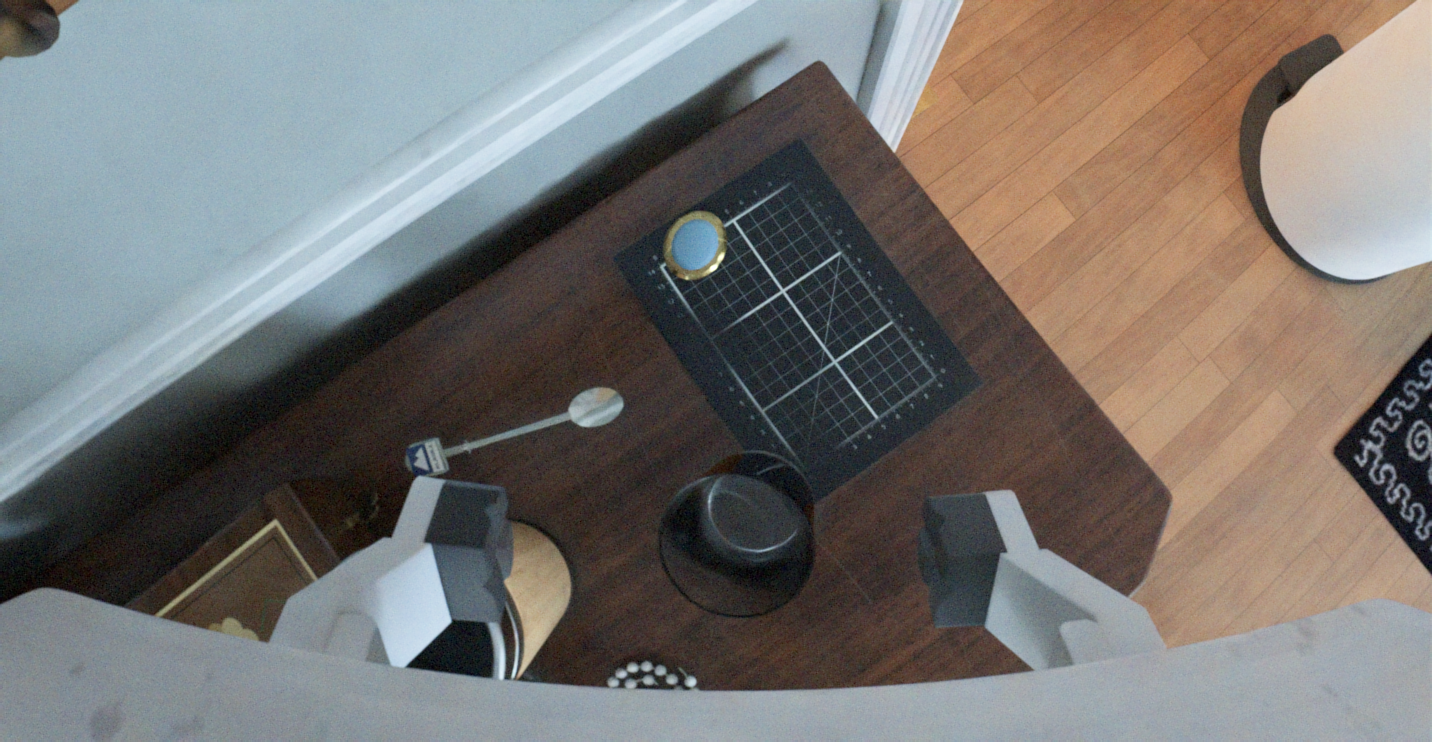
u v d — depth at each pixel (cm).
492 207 49.3
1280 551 117.8
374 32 29.4
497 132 38.4
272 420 43.6
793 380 50.0
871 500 48.1
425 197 37.1
